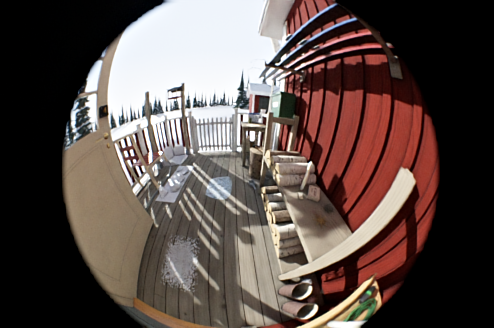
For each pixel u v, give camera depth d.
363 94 0.245
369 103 0.234
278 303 0.353
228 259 0.674
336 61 0.292
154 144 1.447
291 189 0.655
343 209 0.455
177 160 1.984
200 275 0.513
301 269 0.330
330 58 0.279
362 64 0.144
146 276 0.305
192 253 0.659
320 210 0.504
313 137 0.742
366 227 0.124
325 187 0.648
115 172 0.376
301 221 0.453
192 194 1.257
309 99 0.704
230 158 2.173
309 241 0.360
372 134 0.270
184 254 0.631
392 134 0.156
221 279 0.519
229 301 0.368
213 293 0.406
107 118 0.215
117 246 0.220
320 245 0.335
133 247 0.385
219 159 2.113
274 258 0.695
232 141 2.340
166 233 0.749
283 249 0.627
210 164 1.927
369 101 0.229
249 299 0.395
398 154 0.140
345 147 0.451
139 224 0.568
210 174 1.660
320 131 0.670
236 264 0.643
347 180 0.458
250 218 1.047
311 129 0.775
